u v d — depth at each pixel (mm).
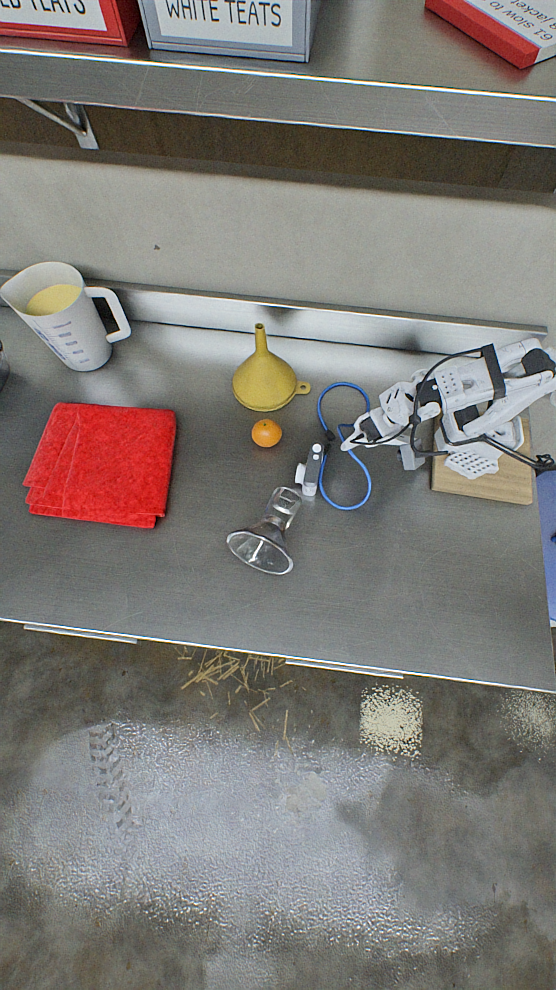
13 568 653
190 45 289
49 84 308
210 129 529
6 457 724
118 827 1262
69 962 1148
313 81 288
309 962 1156
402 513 698
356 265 684
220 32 281
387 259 667
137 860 1233
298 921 1188
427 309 750
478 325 748
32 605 633
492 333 757
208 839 1255
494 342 777
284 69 287
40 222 682
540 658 617
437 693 1413
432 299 728
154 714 1376
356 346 826
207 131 531
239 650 614
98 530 678
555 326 750
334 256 674
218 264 715
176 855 1239
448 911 1202
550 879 1233
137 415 721
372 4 323
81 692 1396
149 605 636
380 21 313
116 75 298
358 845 1255
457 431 621
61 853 1236
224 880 1219
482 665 612
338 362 811
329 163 548
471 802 1300
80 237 699
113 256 726
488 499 710
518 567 667
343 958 1161
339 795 1301
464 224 601
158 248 700
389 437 566
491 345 524
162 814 1276
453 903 1209
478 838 1266
